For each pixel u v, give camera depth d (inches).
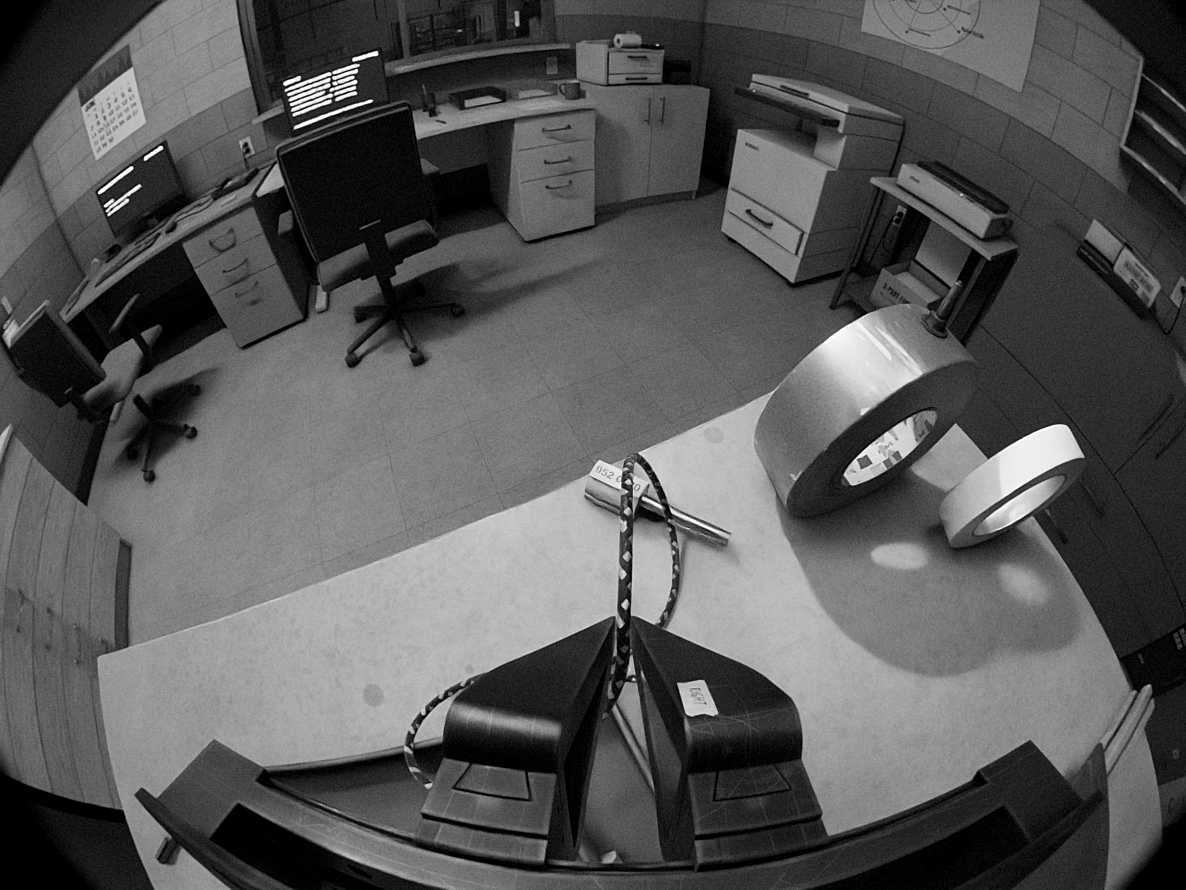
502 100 71.13
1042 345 35.94
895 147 60.07
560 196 81.32
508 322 70.02
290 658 7.38
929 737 6.22
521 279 78.26
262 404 58.26
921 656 7.58
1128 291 23.99
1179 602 14.48
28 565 13.90
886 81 55.00
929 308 59.05
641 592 9.07
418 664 7.78
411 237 54.27
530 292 75.49
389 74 62.03
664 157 90.39
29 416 26.66
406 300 69.11
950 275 60.04
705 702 2.39
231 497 46.97
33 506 17.78
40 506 19.27
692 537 9.92
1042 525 40.43
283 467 50.84
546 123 68.13
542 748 2.09
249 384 61.22
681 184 98.34
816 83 69.22
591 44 71.31
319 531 45.30
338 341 67.75
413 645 8.04
